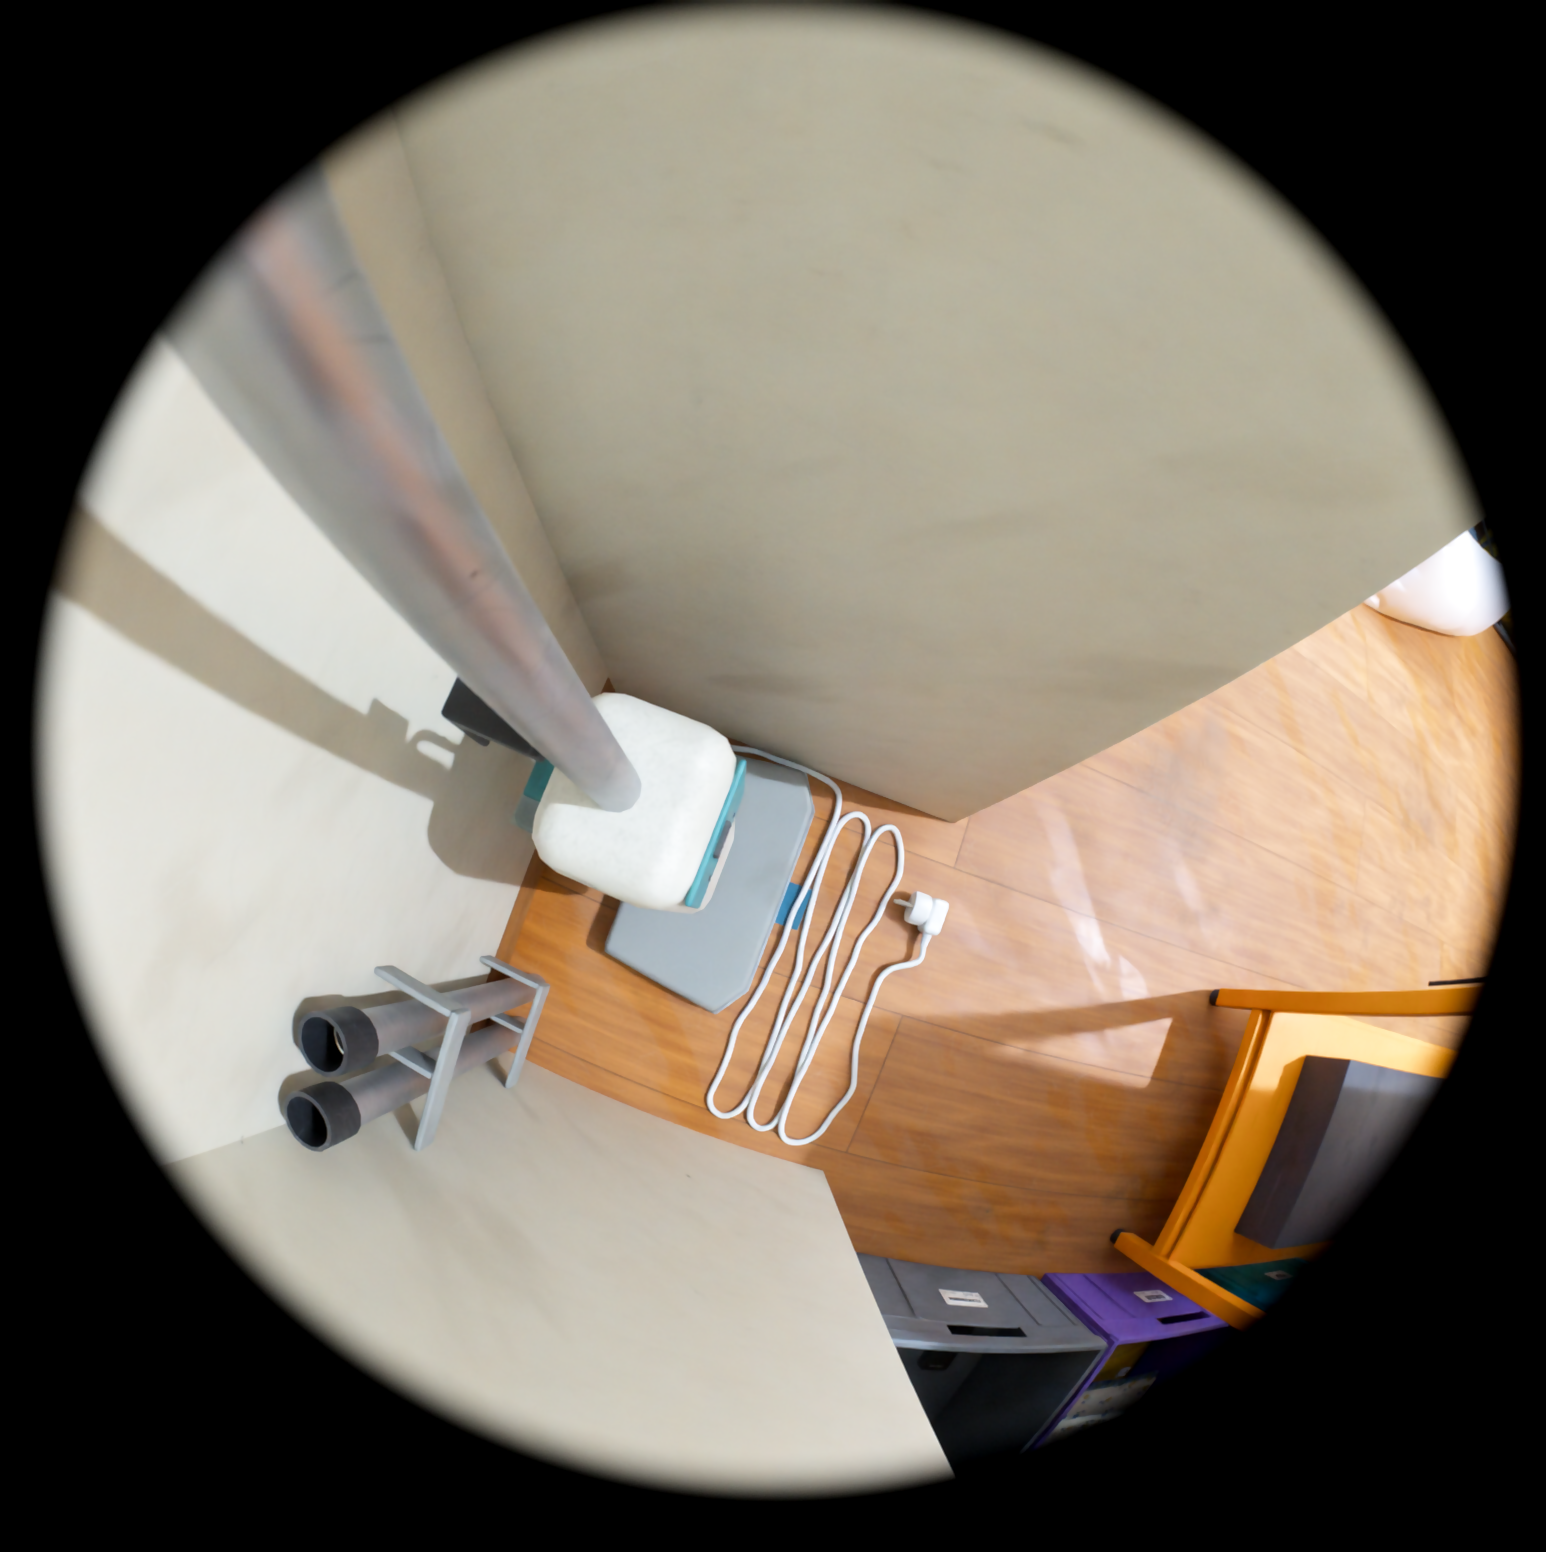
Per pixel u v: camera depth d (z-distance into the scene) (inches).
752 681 24.63
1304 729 36.15
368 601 11.76
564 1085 27.87
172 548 6.08
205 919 8.72
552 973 30.26
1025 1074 30.31
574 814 13.16
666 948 29.46
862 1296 15.88
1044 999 31.30
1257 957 32.28
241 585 7.93
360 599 11.46
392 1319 7.36
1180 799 34.28
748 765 31.65
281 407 2.13
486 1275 10.76
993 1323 20.65
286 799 10.87
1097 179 4.61
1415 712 37.84
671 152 6.04
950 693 19.31
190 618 6.96
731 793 14.27
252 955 10.41
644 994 30.36
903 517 12.55
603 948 30.74
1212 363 6.21
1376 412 5.01
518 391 12.32
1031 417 8.81
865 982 31.12
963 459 10.35
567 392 11.99
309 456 2.51
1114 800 34.00
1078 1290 24.42
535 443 14.18
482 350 11.15
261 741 9.66
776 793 31.42
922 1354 25.27
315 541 9.43
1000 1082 30.17
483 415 12.92
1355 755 36.13
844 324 8.47
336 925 13.86
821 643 19.47
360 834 14.18
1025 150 4.66
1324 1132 20.48
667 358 10.33
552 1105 24.62
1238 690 36.31
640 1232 16.47
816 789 33.18
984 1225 28.09
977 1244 27.77
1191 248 4.82
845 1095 29.56
